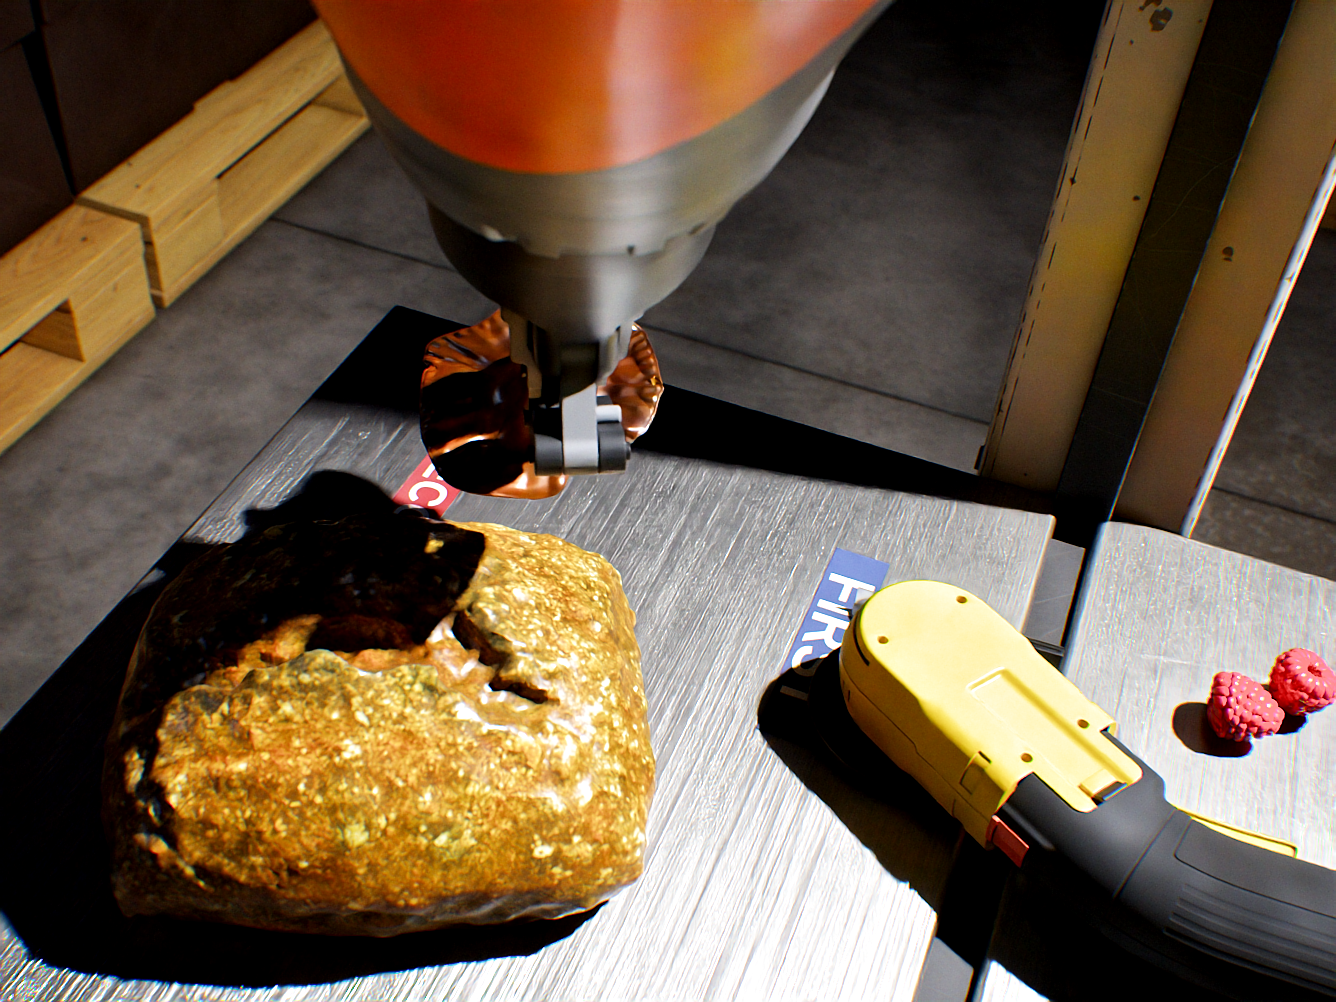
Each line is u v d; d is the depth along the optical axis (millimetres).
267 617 453
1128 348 579
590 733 456
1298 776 540
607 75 220
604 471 413
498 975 464
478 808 434
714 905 486
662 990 463
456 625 459
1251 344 568
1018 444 634
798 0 215
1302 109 510
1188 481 615
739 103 249
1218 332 570
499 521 610
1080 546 655
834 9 226
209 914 445
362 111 2384
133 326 1971
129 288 1939
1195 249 545
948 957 485
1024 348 606
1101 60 526
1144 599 601
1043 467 637
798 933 481
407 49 234
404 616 452
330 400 659
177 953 462
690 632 572
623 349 447
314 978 459
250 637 454
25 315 1766
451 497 618
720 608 583
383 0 220
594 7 198
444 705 436
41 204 1880
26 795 500
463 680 450
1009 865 507
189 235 2029
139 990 453
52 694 532
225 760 431
